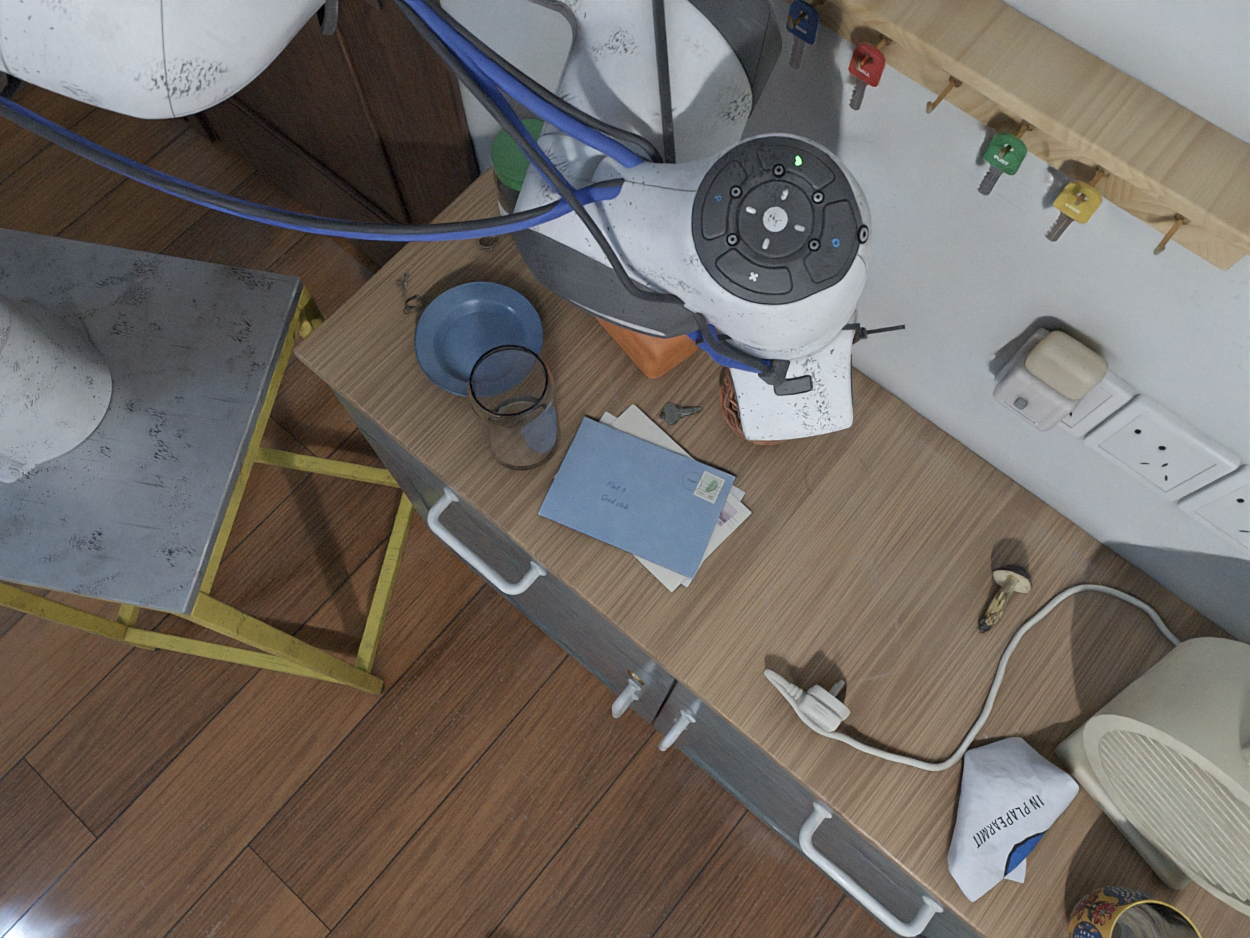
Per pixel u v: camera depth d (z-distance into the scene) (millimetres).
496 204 982
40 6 327
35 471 907
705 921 1471
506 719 1578
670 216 387
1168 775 663
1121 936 736
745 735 800
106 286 977
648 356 859
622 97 413
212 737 1572
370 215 1647
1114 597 835
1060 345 651
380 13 1035
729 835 1514
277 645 1093
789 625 828
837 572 844
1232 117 477
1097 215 581
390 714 1583
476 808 1531
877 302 809
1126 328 636
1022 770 755
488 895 1486
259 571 1669
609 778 1545
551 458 884
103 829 1524
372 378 914
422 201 1406
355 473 1591
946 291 735
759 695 808
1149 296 601
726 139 436
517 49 897
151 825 1526
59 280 980
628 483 870
